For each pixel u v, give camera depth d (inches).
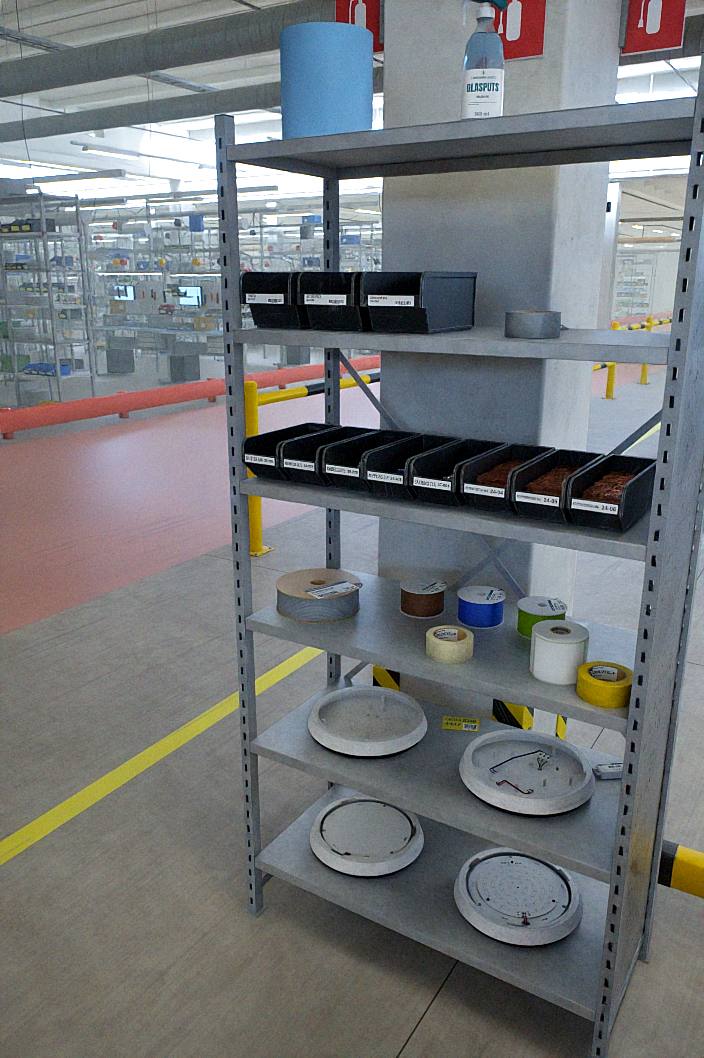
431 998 84.87
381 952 90.67
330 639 80.18
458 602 89.38
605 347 59.44
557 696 69.27
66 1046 79.53
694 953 90.57
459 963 89.22
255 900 95.41
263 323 78.11
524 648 78.27
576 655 70.48
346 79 70.76
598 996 73.46
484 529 68.16
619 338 65.17
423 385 92.02
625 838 68.19
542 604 81.69
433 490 71.83
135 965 88.92
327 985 86.43
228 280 75.65
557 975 77.97
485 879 87.77
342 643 79.31
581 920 84.66
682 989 85.97
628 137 67.79
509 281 84.00
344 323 73.31
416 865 92.58
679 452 62.53
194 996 85.09
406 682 103.40
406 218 88.22
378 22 85.71
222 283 76.10
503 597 83.14
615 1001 78.90
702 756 127.94
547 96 77.75
